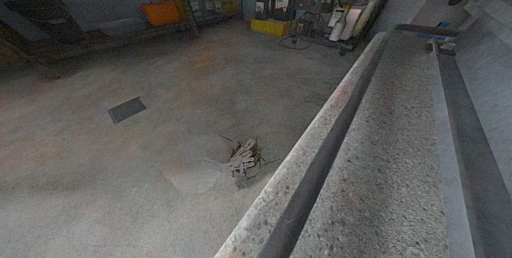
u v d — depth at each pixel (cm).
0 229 39.0
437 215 9.4
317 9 106.4
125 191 45.4
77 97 82.2
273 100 77.4
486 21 18.2
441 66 21.9
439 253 8.2
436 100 17.4
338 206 9.9
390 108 17.0
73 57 124.8
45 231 38.5
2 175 49.8
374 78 21.9
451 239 8.4
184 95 82.0
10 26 96.4
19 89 89.3
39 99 81.4
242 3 197.1
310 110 71.2
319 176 8.7
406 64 25.1
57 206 42.7
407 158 12.4
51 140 60.4
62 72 104.8
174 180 47.7
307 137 14.3
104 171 50.3
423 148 13.1
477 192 9.9
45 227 39.1
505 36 14.0
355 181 11.1
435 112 16.3
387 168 11.8
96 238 37.3
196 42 148.4
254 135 60.6
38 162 53.2
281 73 98.6
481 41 21.9
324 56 118.0
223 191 45.0
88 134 62.4
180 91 84.9
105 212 41.4
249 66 107.0
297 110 71.4
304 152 12.9
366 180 11.1
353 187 10.8
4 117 71.1
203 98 79.7
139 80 94.8
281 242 6.6
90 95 83.4
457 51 26.0
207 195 44.2
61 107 76.0
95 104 77.3
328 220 9.3
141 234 37.7
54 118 70.0
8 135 62.7
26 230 38.7
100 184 47.1
